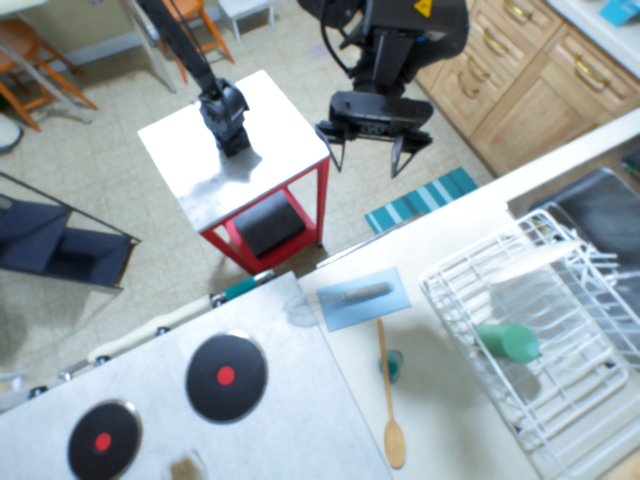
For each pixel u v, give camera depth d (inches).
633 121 33.58
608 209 33.00
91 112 78.68
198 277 62.93
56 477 21.68
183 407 23.29
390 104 11.18
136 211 68.40
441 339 25.22
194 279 62.78
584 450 22.25
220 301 27.77
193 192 28.61
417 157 73.88
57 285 62.25
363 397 23.64
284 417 23.07
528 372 24.32
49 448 22.31
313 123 77.57
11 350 57.70
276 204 55.22
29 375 56.14
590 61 42.64
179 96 80.73
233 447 22.36
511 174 31.05
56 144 74.99
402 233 28.66
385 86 11.73
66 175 71.77
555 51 46.03
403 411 23.30
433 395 23.71
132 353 24.69
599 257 35.55
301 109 79.23
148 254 64.72
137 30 63.82
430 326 25.59
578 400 23.61
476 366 24.47
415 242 28.33
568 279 26.95
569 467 21.53
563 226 35.78
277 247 55.45
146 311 60.40
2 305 60.75
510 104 56.75
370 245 28.21
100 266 60.45
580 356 24.77
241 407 23.03
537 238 28.41
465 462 22.13
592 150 32.16
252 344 24.67
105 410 22.94
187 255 64.66
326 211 68.52
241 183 28.98
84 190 70.32
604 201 33.03
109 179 71.40
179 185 28.88
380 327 24.91
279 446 22.39
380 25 7.89
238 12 78.83
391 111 11.19
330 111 12.13
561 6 42.03
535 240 26.10
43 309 60.49
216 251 65.00
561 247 20.05
